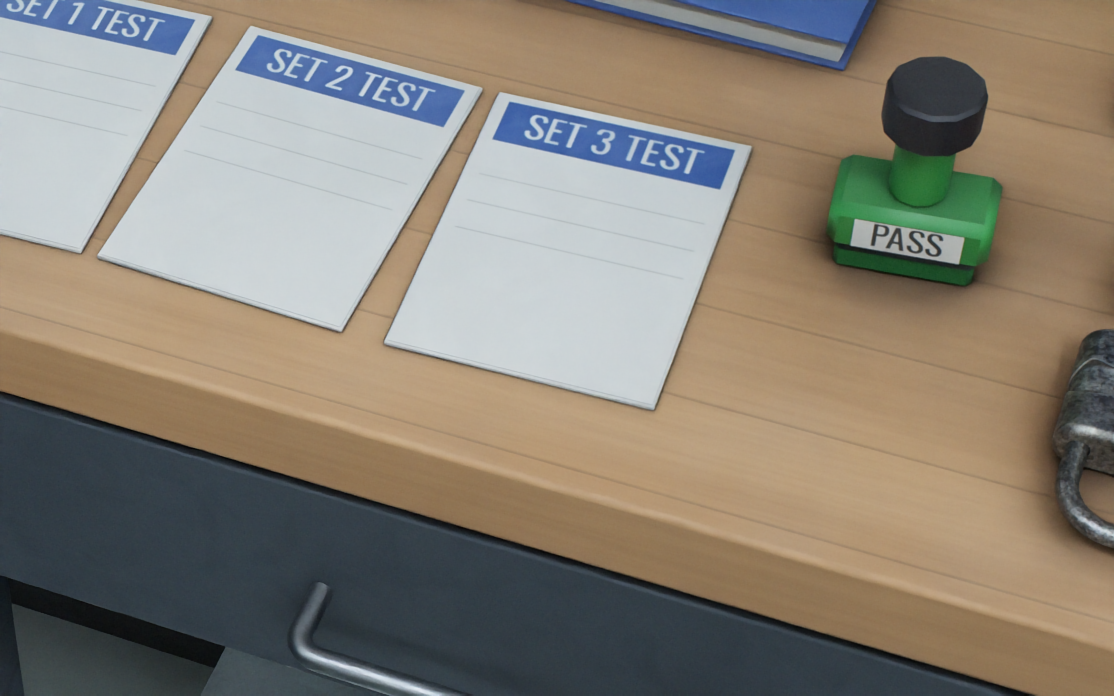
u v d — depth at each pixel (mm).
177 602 1242
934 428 1082
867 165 1125
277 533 1177
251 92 1227
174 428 1151
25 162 1211
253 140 1208
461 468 1093
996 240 1141
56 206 1192
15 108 1233
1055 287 1122
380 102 1217
